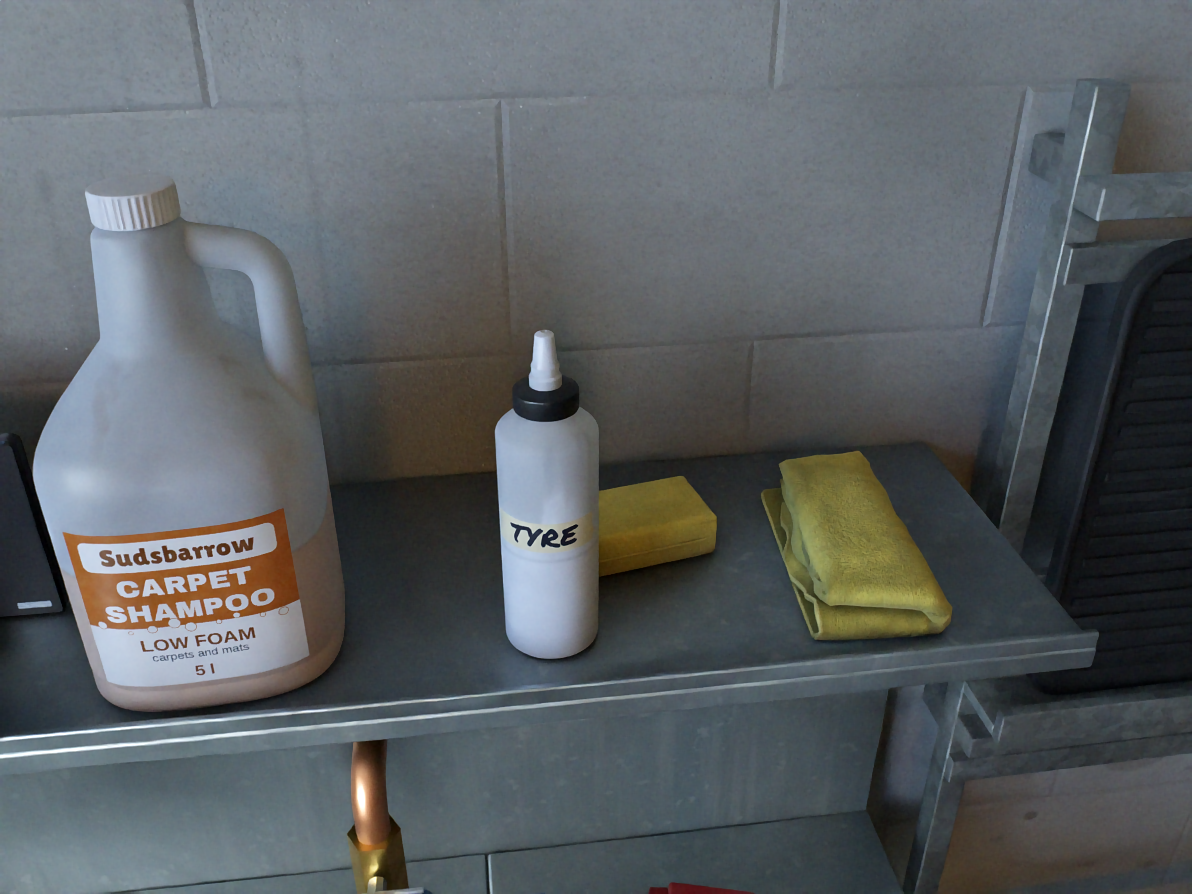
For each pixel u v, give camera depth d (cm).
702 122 78.4
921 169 82.5
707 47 75.8
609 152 78.5
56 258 76.7
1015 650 68.8
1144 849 130.2
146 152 73.9
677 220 81.8
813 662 66.9
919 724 113.4
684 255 83.3
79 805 99.7
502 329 84.3
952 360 91.5
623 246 82.3
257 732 63.3
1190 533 91.7
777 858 109.7
